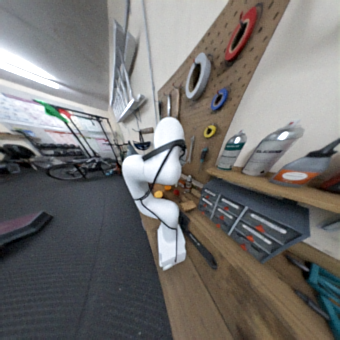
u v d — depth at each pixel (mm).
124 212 1584
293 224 297
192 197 699
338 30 297
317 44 310
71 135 4111
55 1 1232
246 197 388
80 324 834
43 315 904
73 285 977
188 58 526
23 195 2282
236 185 472
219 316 299
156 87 839
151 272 950
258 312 314
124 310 832
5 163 3209
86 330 814
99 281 959
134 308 831
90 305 878
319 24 309
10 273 1154
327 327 324
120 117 1935
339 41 296
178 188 823
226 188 446
